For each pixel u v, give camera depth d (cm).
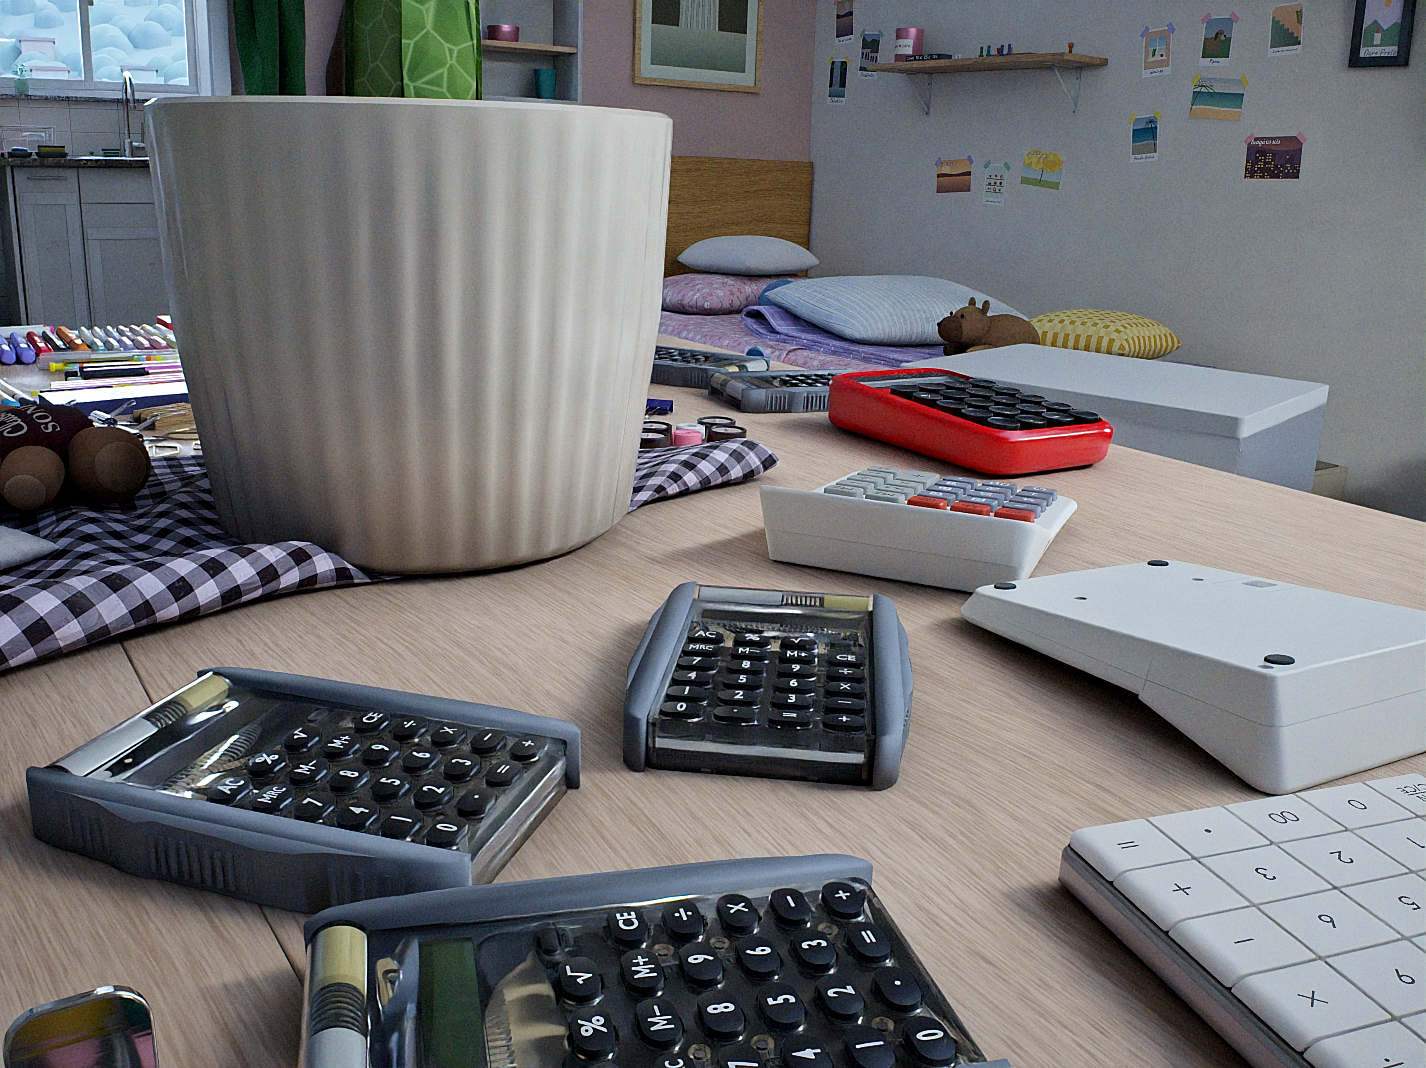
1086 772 33.7
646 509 58.0
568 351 45.6
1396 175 271.4
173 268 45.1
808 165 436.9
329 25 337.8
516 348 44.1
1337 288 286.7
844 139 423.9
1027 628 40.9
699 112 411.1
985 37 365.5
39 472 50.1
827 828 30.3
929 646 42.4
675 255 415.6
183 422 72.3
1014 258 368.4
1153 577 45.2
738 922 23.8
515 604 44.9
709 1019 21.0
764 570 49.8
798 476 65.4
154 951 24.4
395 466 44.5
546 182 42.7
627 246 46.6
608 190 44.8
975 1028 23.2
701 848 29.2
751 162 423.1
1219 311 313.8
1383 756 34.4
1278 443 145.1
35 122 513.5
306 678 34.0
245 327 43.1
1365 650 34.6
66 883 26.6
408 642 41.0
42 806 27.7
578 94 367.1
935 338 316.3
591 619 43.7
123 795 27.3
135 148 531.1
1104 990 24.5
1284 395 148.0
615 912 23.9
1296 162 290.6
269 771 29.0
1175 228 321.1
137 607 38.9
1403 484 279.9
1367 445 285.9
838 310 312.3
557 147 42.5
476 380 43.9
